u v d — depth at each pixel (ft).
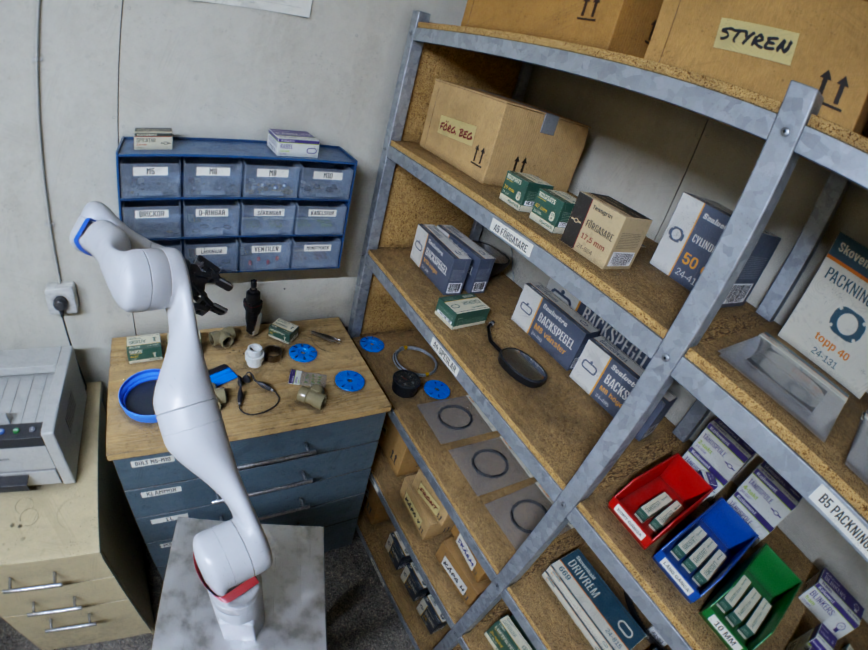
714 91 1.552
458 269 4.068
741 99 1.467
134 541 4.424
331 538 5.280
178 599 2.329
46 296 3.257
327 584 5.302
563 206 2.598
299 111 3.662
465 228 5.193
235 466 1.927
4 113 2.400
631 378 3.052
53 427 2.764
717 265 1.666
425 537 4.483
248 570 1.794
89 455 3.360
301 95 3.583
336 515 4.980
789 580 1.929
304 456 4.037
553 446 2.808
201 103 3.211
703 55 1.782
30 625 2.903
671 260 2.612
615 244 2.291
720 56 1.710
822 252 2.285
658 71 1.766
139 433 3.141
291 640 2.338
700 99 1.614
